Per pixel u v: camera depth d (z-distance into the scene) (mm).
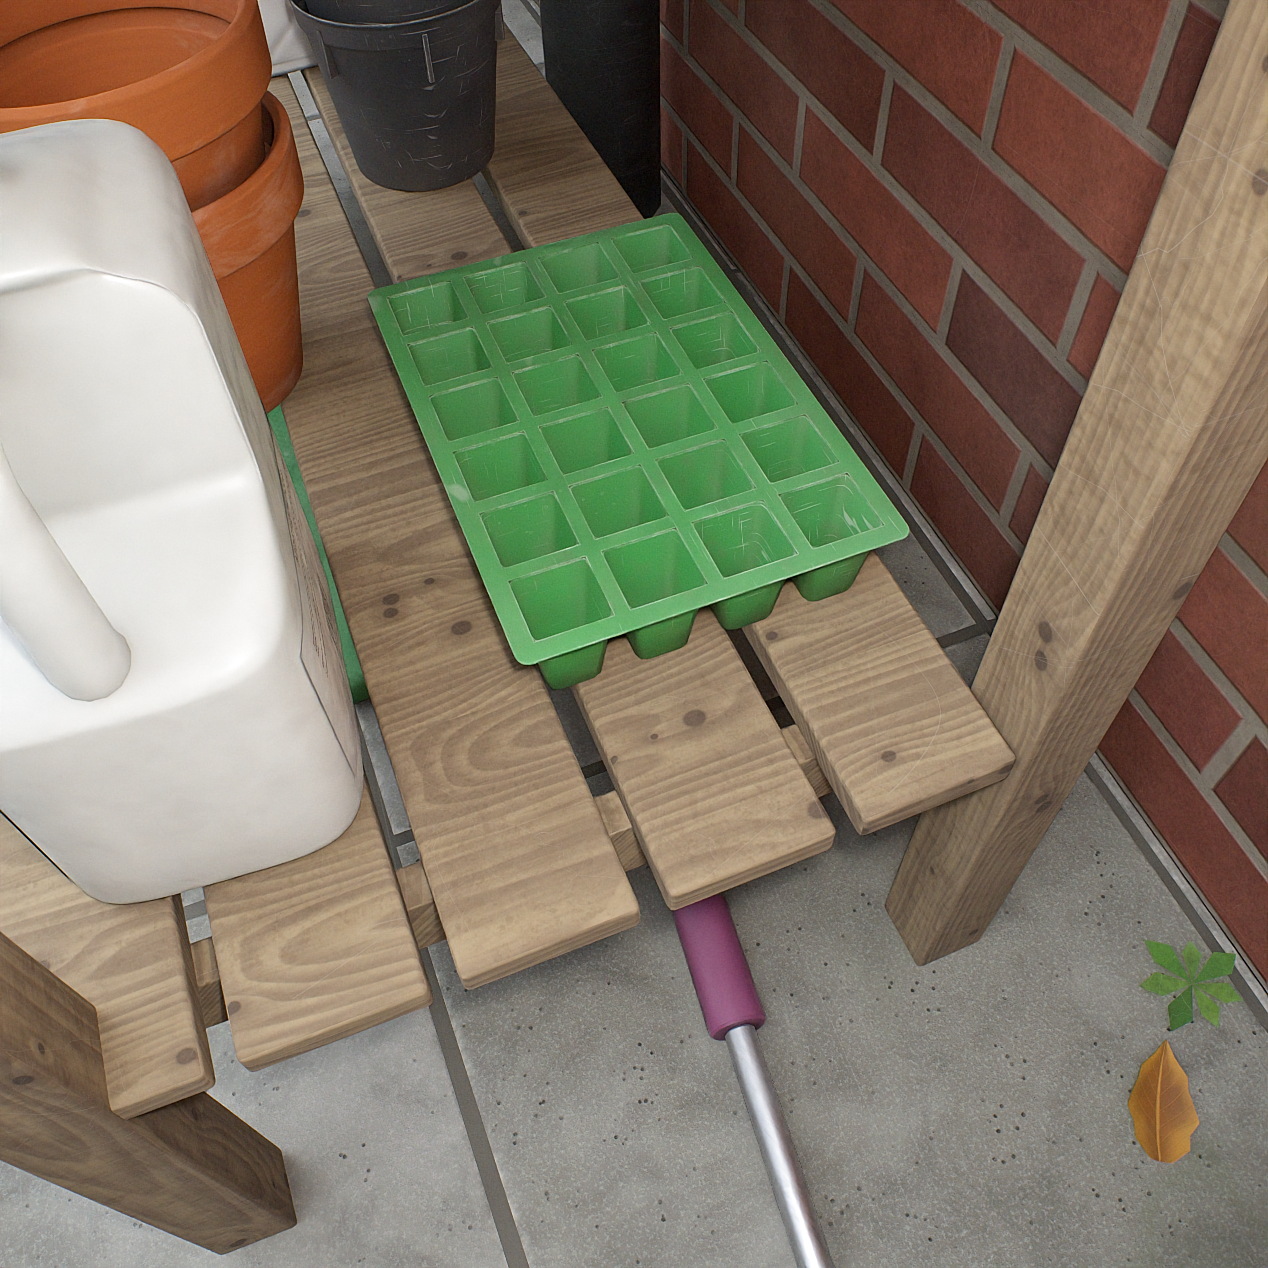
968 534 849
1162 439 340
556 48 1001
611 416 542
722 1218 613
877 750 487
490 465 541
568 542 509
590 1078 658
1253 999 677
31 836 399
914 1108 644
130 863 420
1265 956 668
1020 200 663
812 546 541
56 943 442
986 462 793
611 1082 657
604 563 486
